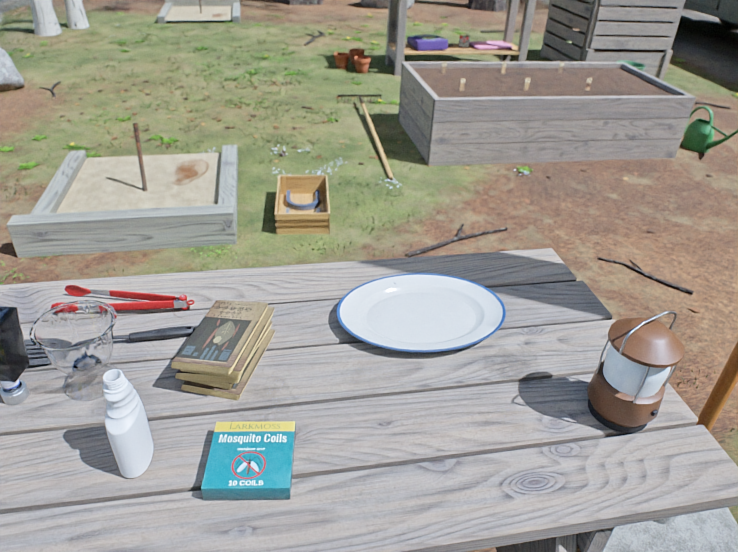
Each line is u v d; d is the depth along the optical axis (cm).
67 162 335.4
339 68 557.3
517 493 86.1
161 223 269.6
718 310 252.1
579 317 122.7
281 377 104.6
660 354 87.3
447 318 119.8
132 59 564.5
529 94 375.6
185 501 83.0
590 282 266.6
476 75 409.8
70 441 91.0
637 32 547.3
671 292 262.3
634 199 342.3
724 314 249.8
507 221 312.8
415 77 386.1
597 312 124.4
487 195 338.6
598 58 555.2
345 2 886.8
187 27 696.0
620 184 359.4
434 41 537.7
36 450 89.3
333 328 116.7
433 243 290.5
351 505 83.5
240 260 271.1
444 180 353.7
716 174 379.7
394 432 95.0
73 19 668.1
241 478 83.2
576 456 92.2
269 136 404.0
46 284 125.6
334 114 447.6
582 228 309.6
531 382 105.8
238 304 108.3
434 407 99.9
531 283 133.8
